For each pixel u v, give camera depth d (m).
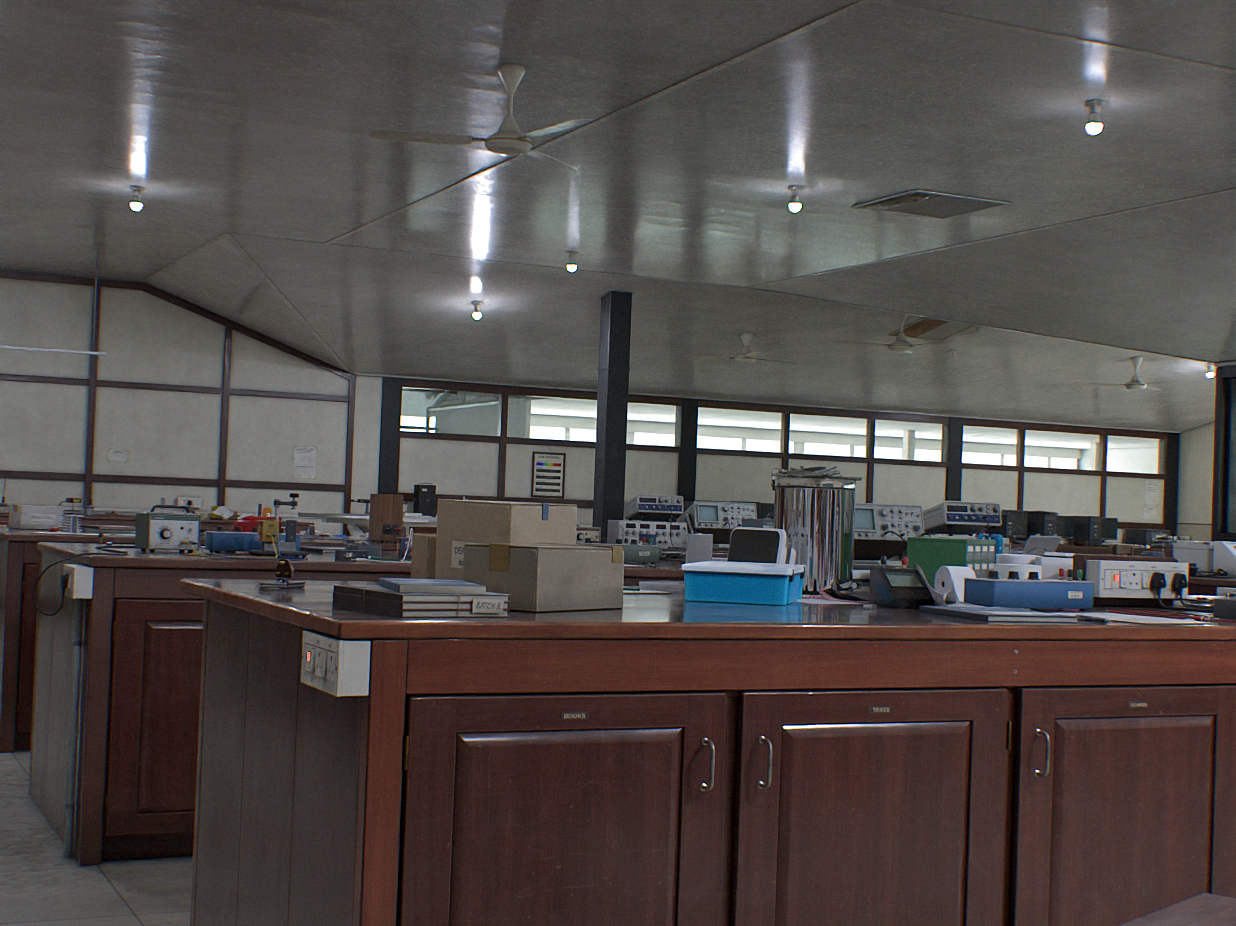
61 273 15.143
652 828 2.932
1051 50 6.849
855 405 18.642
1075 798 3.334
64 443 15.215
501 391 17.011
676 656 2.959
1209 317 12.153
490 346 15.677
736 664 3.011
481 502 3.436
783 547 4.030
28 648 6.941
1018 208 10.292
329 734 2.912
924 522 6.855
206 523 15.051
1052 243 11.216
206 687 3.795
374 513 8.026
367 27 6.894
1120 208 10.167
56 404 15.188
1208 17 6.331
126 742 4.927
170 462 15.618
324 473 16.244
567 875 2.863
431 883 2.759
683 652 2.965
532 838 2.835
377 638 2.723
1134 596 4.176
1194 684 3.499
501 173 9.819
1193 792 3.466
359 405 16.385
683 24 6.682
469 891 2.787
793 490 4.211
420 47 7.167
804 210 10.633
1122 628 3.384
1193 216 10.071
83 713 4.951
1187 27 6.467
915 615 3.460
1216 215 9.965
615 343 14.259
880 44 6.857
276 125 8.777
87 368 15.305
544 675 2.851
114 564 4.911
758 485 18.314
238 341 15.896
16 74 7.903
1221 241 10.416
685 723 2.963
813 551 4.186
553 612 3.103
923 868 3.177
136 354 15.492
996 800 3.252
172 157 9.718
